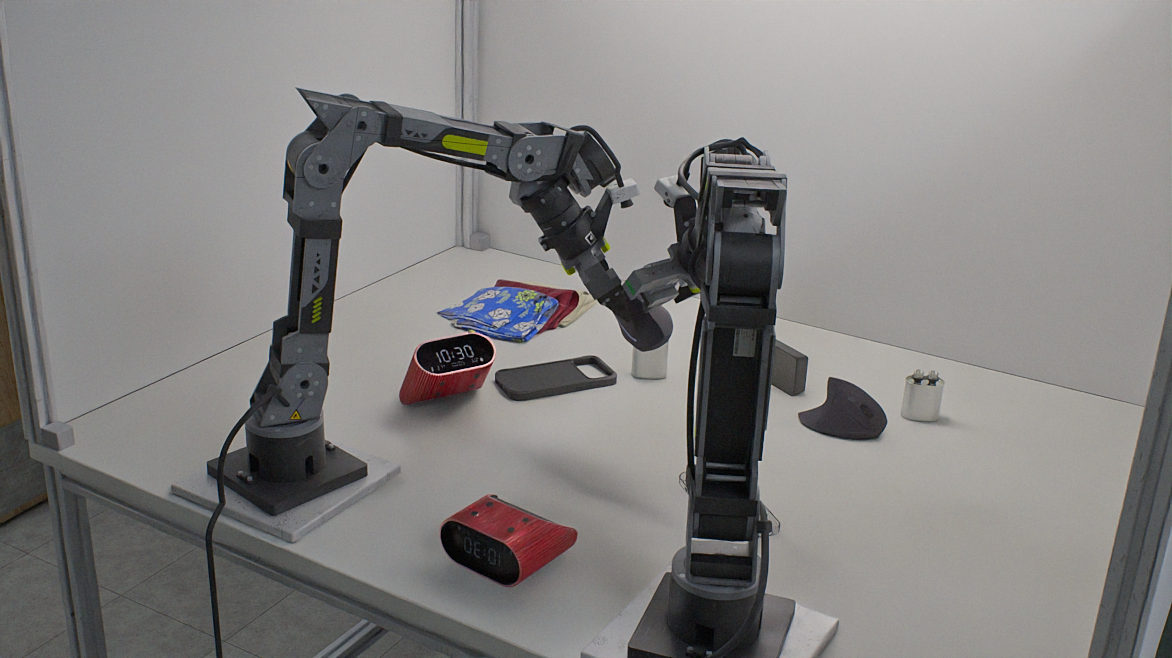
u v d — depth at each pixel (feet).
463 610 4.473
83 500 5.643
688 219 4.985
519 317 6.778
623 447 5.609
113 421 5.676
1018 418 5.985
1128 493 3.050
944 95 6.183
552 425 5.779
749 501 4.080
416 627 4.632
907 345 6.686
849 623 4.472
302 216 4.749
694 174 7.030
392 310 6.958
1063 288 6.170
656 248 7.305
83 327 5.617
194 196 6.004
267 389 4.915
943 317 6.535
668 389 6.159
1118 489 5.395
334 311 6.919
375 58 6.894
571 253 5.239
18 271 5.148
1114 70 5.748
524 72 7.402
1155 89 5.684
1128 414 6.058
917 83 6.233
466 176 7.733
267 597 9.309
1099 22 5.719
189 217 6.007
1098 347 6.170
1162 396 2.939
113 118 5.503
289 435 4.986
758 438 4.063
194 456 5.412
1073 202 6.021
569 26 7.152
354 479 5.175
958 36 6.062
